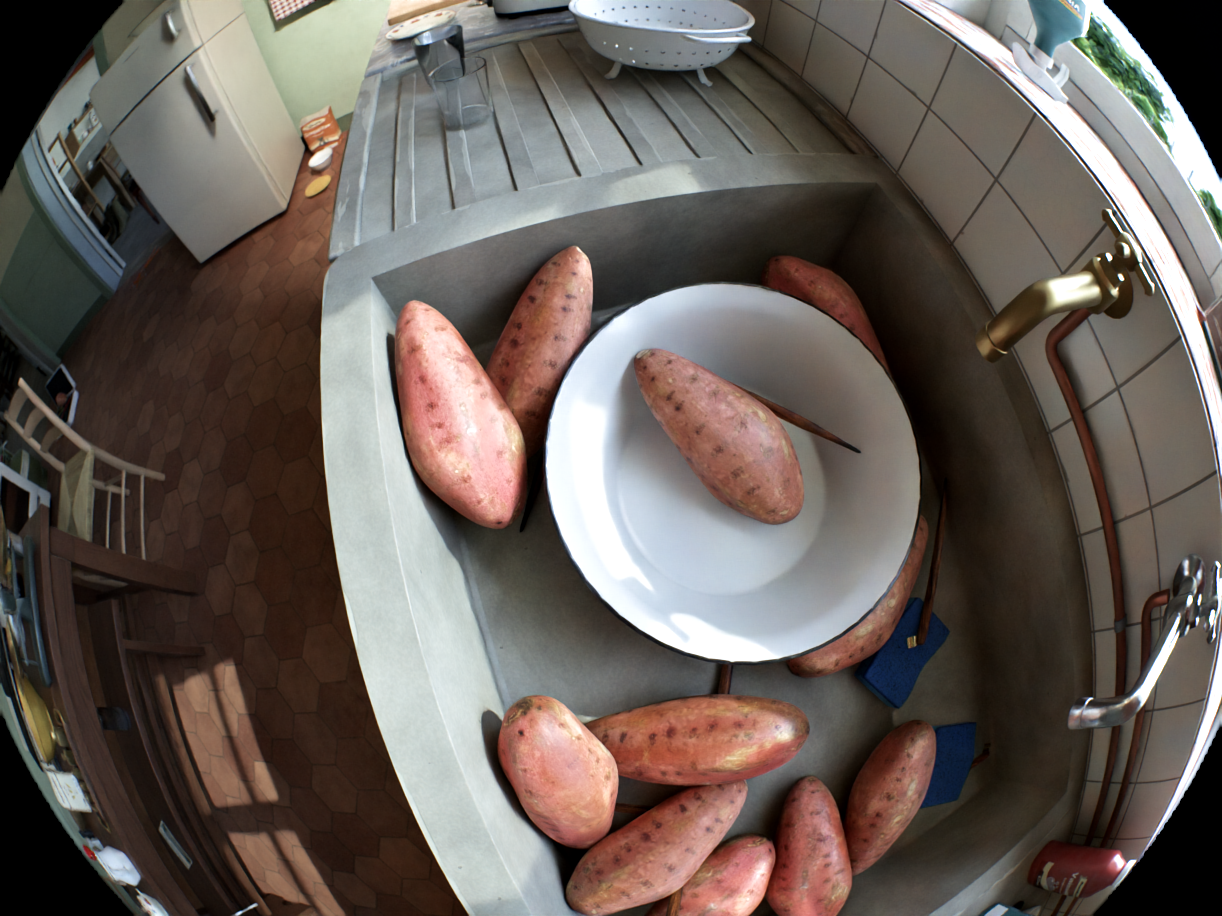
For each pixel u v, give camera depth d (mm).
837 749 380
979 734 366
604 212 382
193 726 908
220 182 1164
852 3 291
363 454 309
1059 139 166
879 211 421
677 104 451
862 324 438
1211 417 85
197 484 1181
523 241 387
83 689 359
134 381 1326
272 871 743
